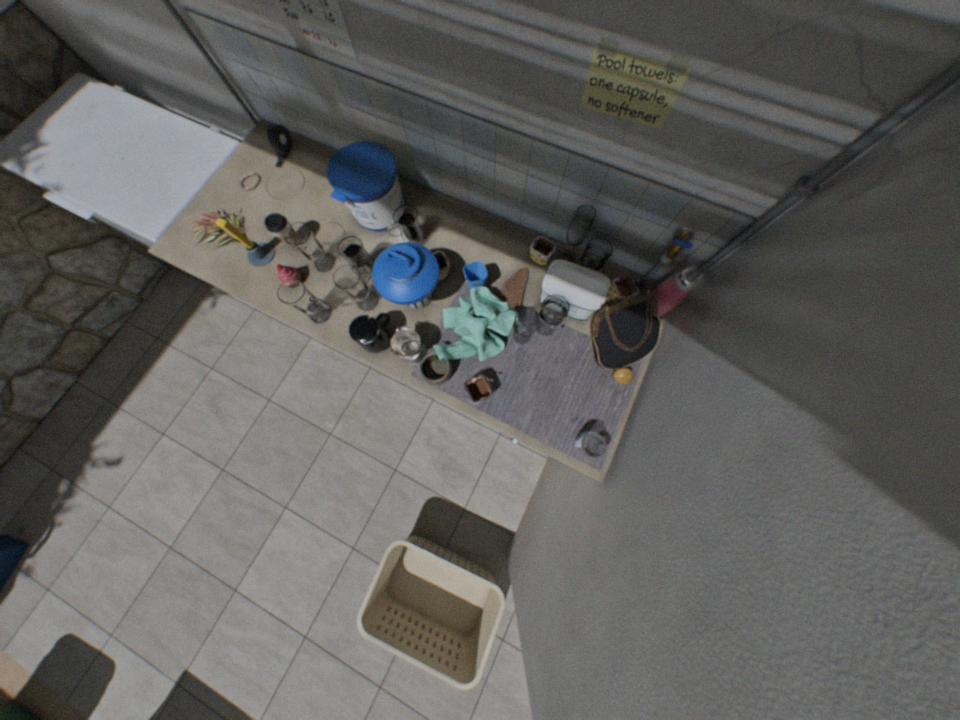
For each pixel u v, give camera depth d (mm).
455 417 1754
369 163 883
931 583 232
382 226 992
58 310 1656
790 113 494
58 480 1718
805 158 536
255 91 1034
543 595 892
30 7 1229
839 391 359
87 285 1717
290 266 946
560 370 890
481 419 862
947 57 387
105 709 1456
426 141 882
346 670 1470
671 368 782
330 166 883
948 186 351
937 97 417
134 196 1141
